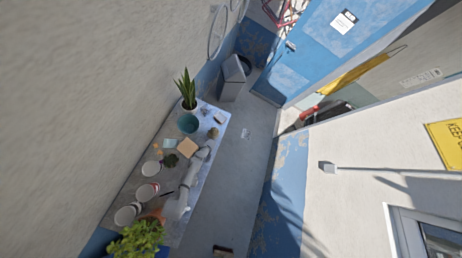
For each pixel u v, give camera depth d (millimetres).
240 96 2280
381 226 555
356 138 847
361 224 628
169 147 806
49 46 213
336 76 1453
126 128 531
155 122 775
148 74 522
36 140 249
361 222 632
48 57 218
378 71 1402
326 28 1057
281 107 2473
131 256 402
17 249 285
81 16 237
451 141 461
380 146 694
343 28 1006
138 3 338
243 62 2666
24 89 205
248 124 2117
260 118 2248
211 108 1048
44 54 211
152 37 448
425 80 1280
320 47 1217
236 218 1540
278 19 1697
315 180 1030
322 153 1079
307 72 1531
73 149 337
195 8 622
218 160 1741
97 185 487
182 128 877
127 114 502
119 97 426
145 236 477
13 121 207
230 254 1286
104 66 329
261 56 2454
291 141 1616
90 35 267
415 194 499
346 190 772
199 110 1006
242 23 1996
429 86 582
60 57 234
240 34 2183
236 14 1496
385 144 674
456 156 437
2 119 194
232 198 1616
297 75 1631
